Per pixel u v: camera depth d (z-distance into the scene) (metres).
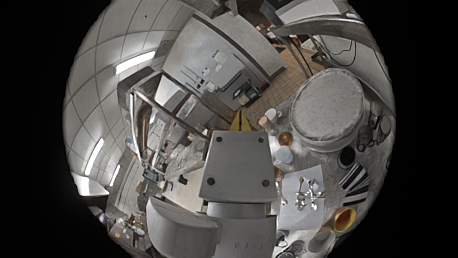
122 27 0.417
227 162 0.083
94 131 0.783
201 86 3.323
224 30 2.087
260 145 0.094
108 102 1.106
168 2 0.742
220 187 0.066
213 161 0.084
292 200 0.310
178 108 0.842
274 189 0.061
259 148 0.092
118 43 0.586
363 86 0.167
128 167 3.976
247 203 0.060
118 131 1.994
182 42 2.330
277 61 2.481
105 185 1.164
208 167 0.080
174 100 0.992
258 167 0.077
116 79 1.077
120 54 0.803
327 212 0.142
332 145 0.286
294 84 1.953
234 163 0.082
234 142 0.099
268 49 2.301
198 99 1.113
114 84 1.084
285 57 2.973
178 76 3.115
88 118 0.533
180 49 2.482
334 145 0.276
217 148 0.095
